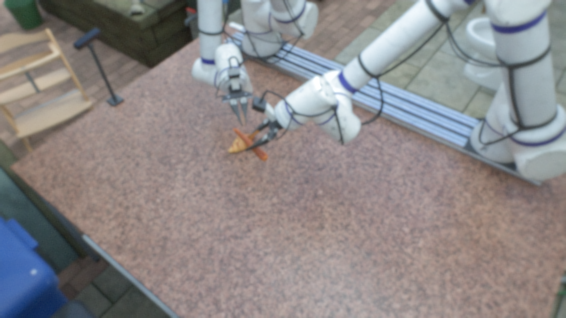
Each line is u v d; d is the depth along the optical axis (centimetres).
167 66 207.7
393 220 143.6
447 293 126.0
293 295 127.7
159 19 320.5
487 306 122.9
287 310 124.8
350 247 137.5
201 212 149.4
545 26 95.3
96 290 221.4
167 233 144.3
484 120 151.3
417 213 145.0
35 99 328.5
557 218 141.1
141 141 174.2
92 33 166.7
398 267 132.2
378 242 138.3
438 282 128.3
